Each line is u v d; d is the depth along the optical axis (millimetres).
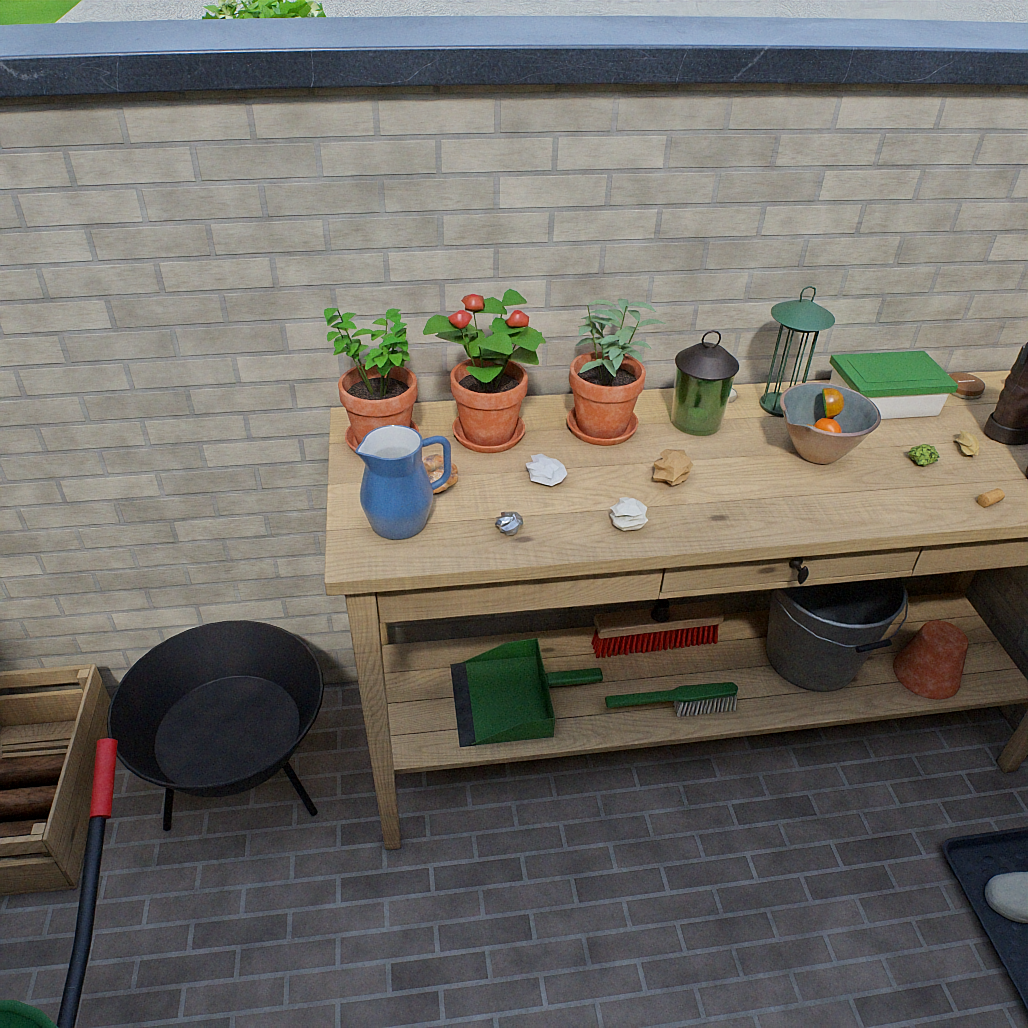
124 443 1736
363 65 1341
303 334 1642
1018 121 1568
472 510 1491
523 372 1592
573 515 1487
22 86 1289
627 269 1651
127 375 1643
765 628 2140
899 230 1677
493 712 1923
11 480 1752
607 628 1996
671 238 1624
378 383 1600
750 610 2329
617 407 1592
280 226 1507
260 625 1997
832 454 1567
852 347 1836
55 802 1771
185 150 1405
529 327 1570
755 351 1809
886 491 1558
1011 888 1821
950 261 1736
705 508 1509
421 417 1707
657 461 1547
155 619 2048
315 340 1654
